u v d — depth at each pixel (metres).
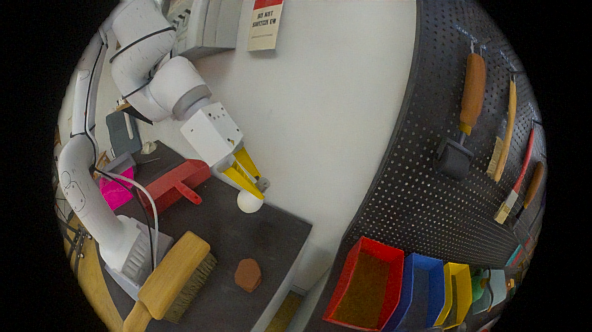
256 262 0.250
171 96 0.157
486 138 0.098
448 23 0.053
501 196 0.097
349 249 0.308
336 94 0.211
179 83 0.153
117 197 0.250
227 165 0.222
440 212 0.186
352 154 0.249
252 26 0.173
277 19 0.156
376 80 0.175
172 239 0.242
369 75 0.175
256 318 0.169
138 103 0.124
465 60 0.071
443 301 0.118
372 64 0.165
